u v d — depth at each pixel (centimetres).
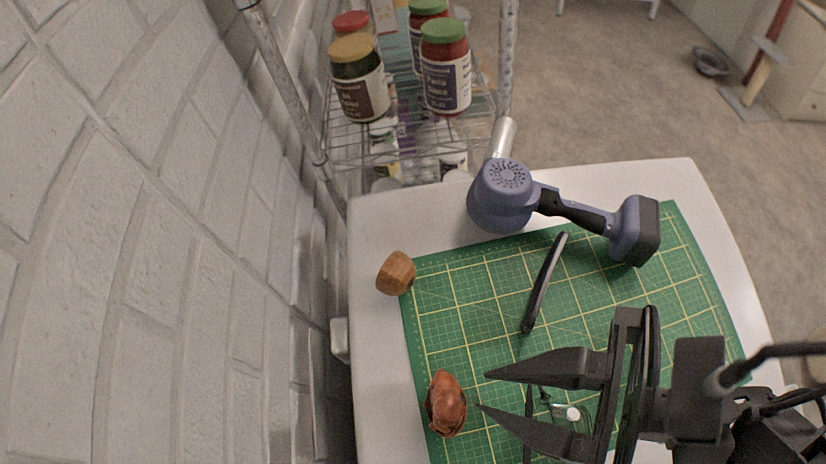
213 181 34.9
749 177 145.8
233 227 38.1
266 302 44.7
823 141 153.4
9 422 9.0
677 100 175.4
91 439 14.4
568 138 166.4
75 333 15.3
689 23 222.8
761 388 16.9
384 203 53.6
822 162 145.3
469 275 46.7
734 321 38.9
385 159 89.9
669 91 179.5
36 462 10.0
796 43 127.2
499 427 37.8
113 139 19.9
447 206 52.2
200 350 28.6
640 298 42.4
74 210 16.2
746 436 15.9
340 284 80.8
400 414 39.9
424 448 37.9
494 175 44.1
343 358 48.2
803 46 122.1
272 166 50.9
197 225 31.5
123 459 16.4
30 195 12.6
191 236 30.1
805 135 156.9
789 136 157.3
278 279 48.6
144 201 24.1
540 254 46.9
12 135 10.8
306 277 60.1
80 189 16.8
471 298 45.3
